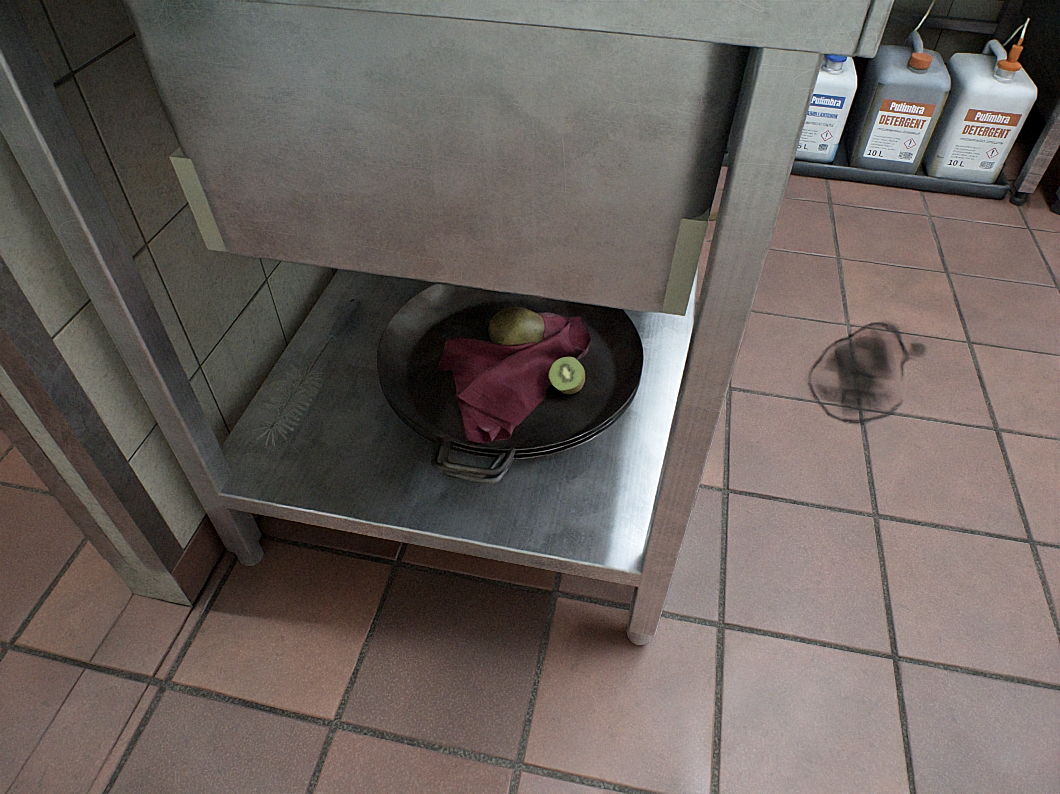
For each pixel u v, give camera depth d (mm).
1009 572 1134
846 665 1025
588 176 585
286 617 1062
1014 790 912
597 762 931
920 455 1298
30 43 580
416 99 566
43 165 625
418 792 902
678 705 983
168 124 856
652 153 559
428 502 968
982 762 936
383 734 953
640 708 980
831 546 1163
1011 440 1327
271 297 1160
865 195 1923
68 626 1044
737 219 529
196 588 1073
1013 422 1358
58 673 996
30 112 591
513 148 580
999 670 1023
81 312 769
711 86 517
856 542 1169
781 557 1148
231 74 582
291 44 553
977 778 922
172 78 595
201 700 976
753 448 1304
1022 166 2055
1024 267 1709
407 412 1012
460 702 981
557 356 1120
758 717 973
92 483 856
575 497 978
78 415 784
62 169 633
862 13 401
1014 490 1250
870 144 1919
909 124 1860
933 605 1093
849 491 1240
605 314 1178
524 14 438
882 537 1176
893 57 1854
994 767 932
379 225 664
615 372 1117
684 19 422
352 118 590
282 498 968
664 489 770
